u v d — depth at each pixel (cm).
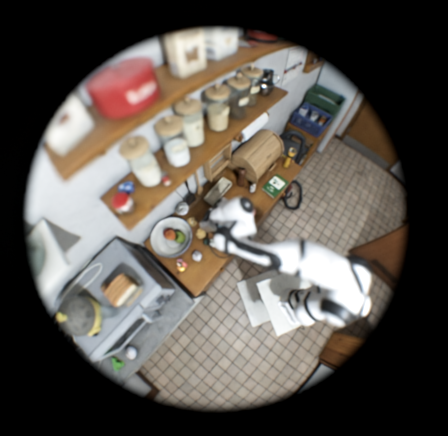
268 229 197.6
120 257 72.1
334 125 200.7
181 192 106.0
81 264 73.3
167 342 153.1
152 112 36.7
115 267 70.4
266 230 197.1
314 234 193.3
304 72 134.5
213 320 160.8
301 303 70.9
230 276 177.6
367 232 191.7
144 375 139.9
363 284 41.6
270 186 118.1
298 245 47.6
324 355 134.9
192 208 114.6
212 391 134.0
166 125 52.5
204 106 75.1
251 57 48.1
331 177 225.9
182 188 104.1
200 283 95.0
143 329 82.2
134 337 80.5
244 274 177.9
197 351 149.7
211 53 44.7
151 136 63.7
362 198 211.2
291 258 46.7
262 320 158.3
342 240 189.0
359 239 188.5
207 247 103.3
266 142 116.2
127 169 64.5
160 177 58.5
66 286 72.1
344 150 247.2
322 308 44.0
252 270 179.3
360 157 241.5
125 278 59.3
